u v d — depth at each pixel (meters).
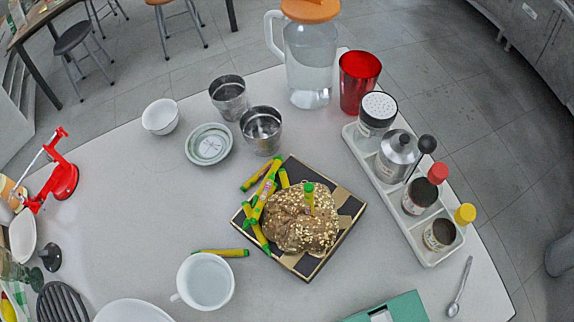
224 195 0.549
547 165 1.390
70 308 0.426
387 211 0.525
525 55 1.647
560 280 1.041
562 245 0.996
